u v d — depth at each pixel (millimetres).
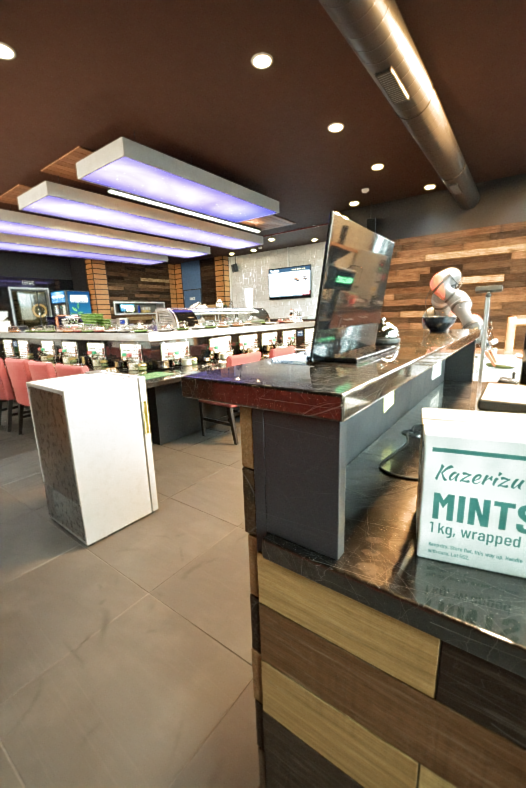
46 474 2042
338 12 1739
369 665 399
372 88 2905
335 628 418
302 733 488
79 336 3834
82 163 3715
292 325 4985
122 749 976
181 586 1579
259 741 563
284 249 9887
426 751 375
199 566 1703
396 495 542
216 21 2186
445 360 1409
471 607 333
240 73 2675
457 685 340
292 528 434
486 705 327
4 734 1018
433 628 333
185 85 2793
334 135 3671
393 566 391
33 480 2687
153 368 3199
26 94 2819
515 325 3893
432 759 372
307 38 2348
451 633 324
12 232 5966
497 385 603
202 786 893
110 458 1911
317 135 3660
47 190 4246
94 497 1861
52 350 4311
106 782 905
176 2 2040
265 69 2639
